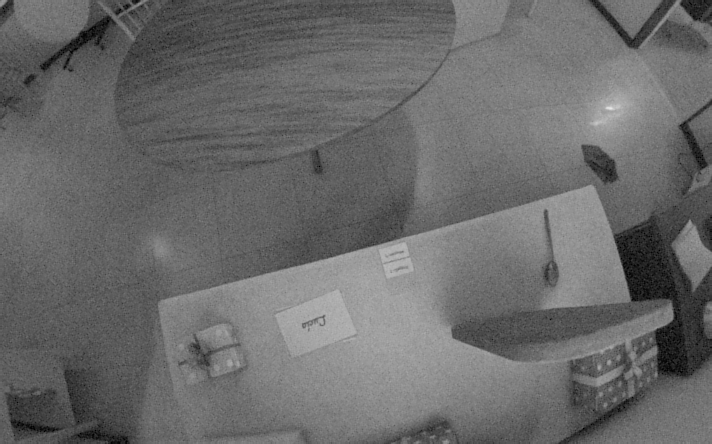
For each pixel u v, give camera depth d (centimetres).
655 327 22.2
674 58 187.7
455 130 157.6
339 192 149.9
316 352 60.9
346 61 81.6
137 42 92.9
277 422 57.0
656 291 60.2
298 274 65.1
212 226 147.3
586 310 39.1
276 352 61.0
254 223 147.1
